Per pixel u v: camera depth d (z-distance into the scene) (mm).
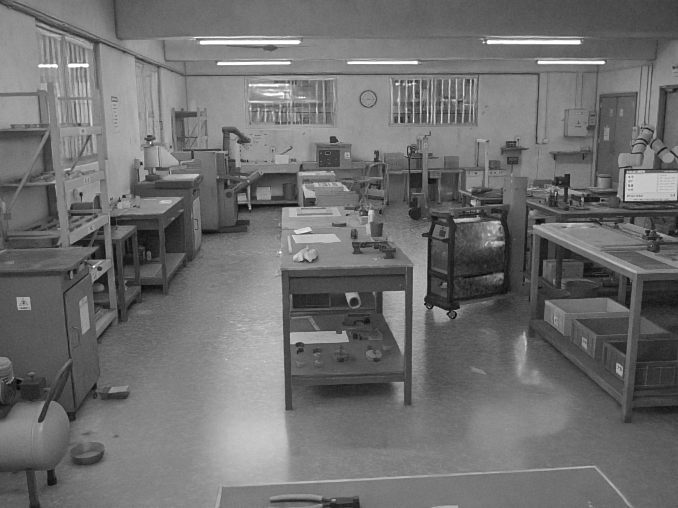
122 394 4036
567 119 13114
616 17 7808
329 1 7525
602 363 4021
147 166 7886
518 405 3850
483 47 10744
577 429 3543
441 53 10712
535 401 3900
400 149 13102
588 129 13313
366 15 7587
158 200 7132
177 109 11533
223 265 7604
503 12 7697
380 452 3330
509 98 13065
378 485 1537
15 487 3032
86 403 3937
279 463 3234
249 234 9605
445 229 5473
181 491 2995
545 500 1466
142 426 3636
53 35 5657
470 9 7662
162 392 4089
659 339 4020
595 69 13081
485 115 13097
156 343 4984
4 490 3007
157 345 4940
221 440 3471
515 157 13176
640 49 10946
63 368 2795
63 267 3484
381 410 3808
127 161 7830
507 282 5719
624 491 2949
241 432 3558
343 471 3154
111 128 7145
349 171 12542
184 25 7456
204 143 12786
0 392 2757
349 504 1439
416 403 3895
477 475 1574
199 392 4084
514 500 1468
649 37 7916
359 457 3283
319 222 5197
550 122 13225
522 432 3520
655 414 3704
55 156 4164
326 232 4744
